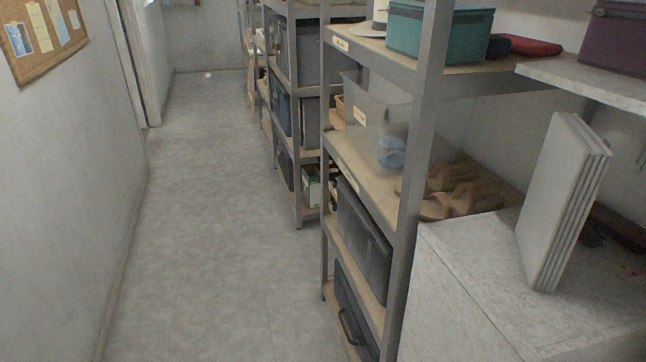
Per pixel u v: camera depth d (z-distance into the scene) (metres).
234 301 1.909
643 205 0.761
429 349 0.851
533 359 0.540
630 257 0.727
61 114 1.583
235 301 1.909
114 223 2.062
